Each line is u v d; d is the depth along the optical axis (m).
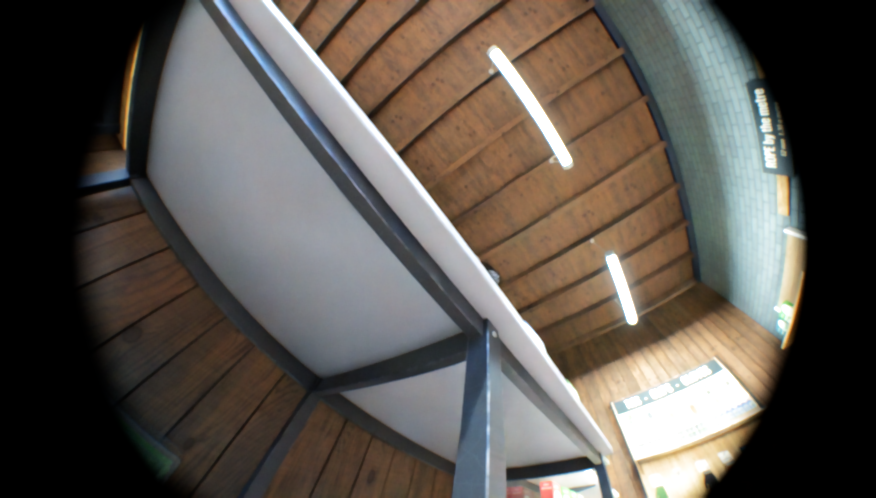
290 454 0.428
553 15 1.597
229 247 0.411
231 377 0.430
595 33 1.580
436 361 0.347
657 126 1.784
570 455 0.576
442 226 0.296
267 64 0.212
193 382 0.351
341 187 0.255
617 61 1.648
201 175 0.342
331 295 0.397
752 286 1.398
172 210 0.415
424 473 0.686
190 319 0.413
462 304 0.315
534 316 3.191
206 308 0.461
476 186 2.548
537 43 1.720
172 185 0.376
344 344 0.461
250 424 0.401
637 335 2.594
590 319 3.037
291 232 0.351
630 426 1.717
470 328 0.313
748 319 1.519
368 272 0.354
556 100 1.976
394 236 0.270
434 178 2.501
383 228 0.268
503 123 2.193
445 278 0.316
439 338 0.390
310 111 0.247
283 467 0.394
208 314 0.459
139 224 0.377
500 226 2.700
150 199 0.382
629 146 1.986
